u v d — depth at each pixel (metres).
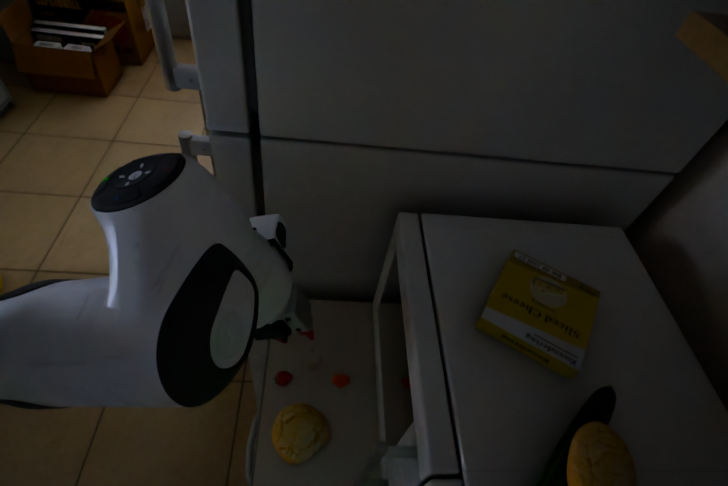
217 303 0.272
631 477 0.372
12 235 1.861
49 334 0.271
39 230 1.897
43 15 2.604
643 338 0.499
